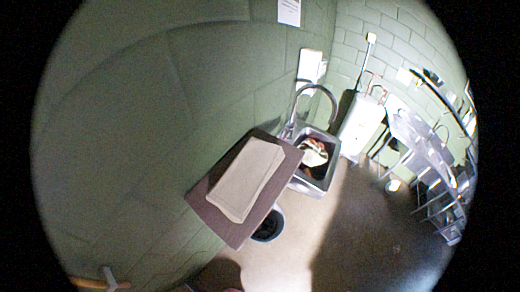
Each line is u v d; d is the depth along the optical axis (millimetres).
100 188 99
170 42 121
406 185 1107
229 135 361
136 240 185
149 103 145
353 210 1124
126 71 90
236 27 188
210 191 288
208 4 115
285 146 399
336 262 789
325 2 403
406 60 448
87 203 71
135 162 158
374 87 998
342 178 1415
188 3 92
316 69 481
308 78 527
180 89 182
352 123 1185
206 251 677
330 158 661
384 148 1305
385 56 649
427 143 576
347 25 727
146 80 123
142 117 144
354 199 1208
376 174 1371
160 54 119
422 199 798
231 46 211
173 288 477
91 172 81
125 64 83
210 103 252
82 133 59
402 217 822
